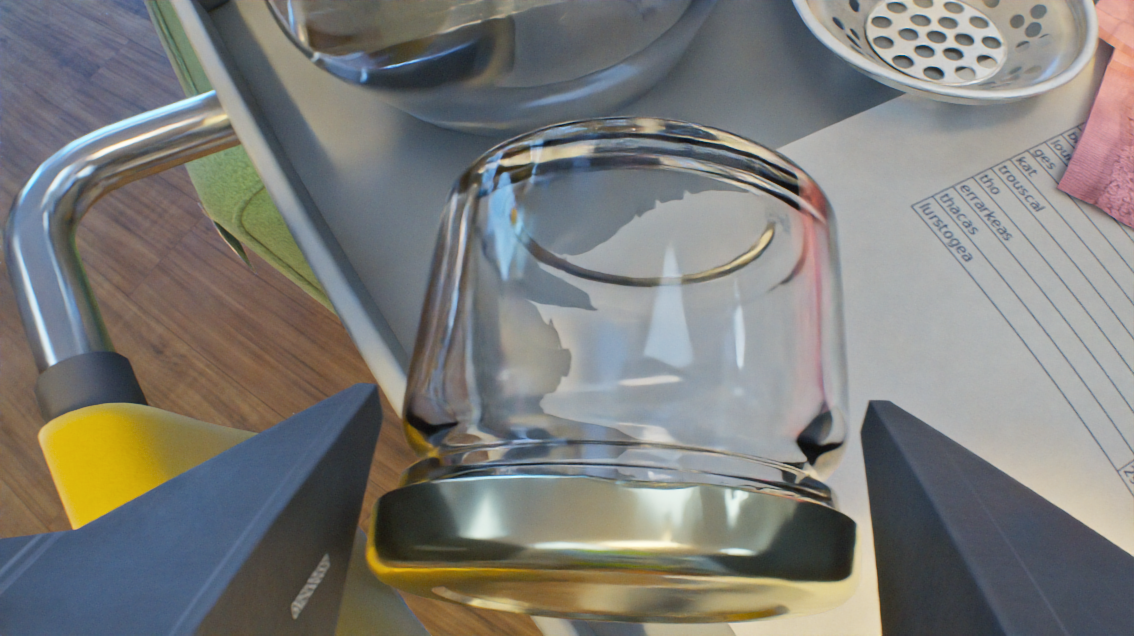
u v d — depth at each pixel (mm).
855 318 201
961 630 68
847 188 212
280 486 82
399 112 236
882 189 211
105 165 234
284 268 666
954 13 225
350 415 100
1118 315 193
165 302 1213
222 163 560
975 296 199
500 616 1019
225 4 262
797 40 229
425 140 232
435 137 232
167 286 1221
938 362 196
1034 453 186
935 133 214
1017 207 205
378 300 219
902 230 207
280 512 77
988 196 207
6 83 1433
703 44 232
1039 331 195
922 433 97
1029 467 185
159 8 876
